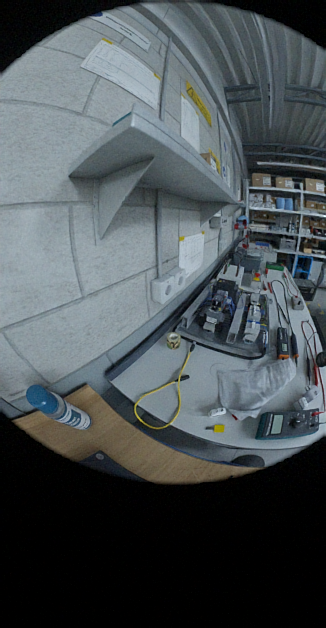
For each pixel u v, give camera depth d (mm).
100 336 269
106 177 221
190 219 636
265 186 2266
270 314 542
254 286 809
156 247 444
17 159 93
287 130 2152
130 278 358
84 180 216
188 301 662
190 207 623
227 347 398
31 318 133
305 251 1992
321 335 862
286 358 270
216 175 302
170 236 508
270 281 893
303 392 119
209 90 714
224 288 627
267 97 562
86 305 243
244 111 1967
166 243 490
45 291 166
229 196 477
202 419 144
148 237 405
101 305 278
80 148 188
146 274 414
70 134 159
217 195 477
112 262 303
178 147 151
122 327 336
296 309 520
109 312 298
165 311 534
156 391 236
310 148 2309
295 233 2072
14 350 78
